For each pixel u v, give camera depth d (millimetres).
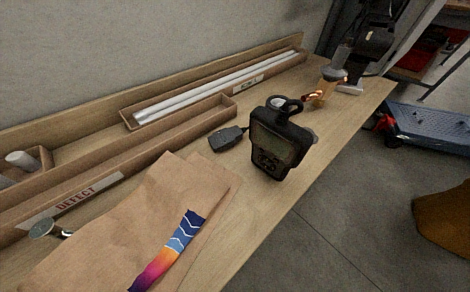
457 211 892
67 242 174
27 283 157
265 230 223
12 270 189
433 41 2459
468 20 1589
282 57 557
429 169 1382
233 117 378
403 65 2180
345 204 1164
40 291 155
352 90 450
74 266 165
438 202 993
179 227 215
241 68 498
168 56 360
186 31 355
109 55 291
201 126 320
